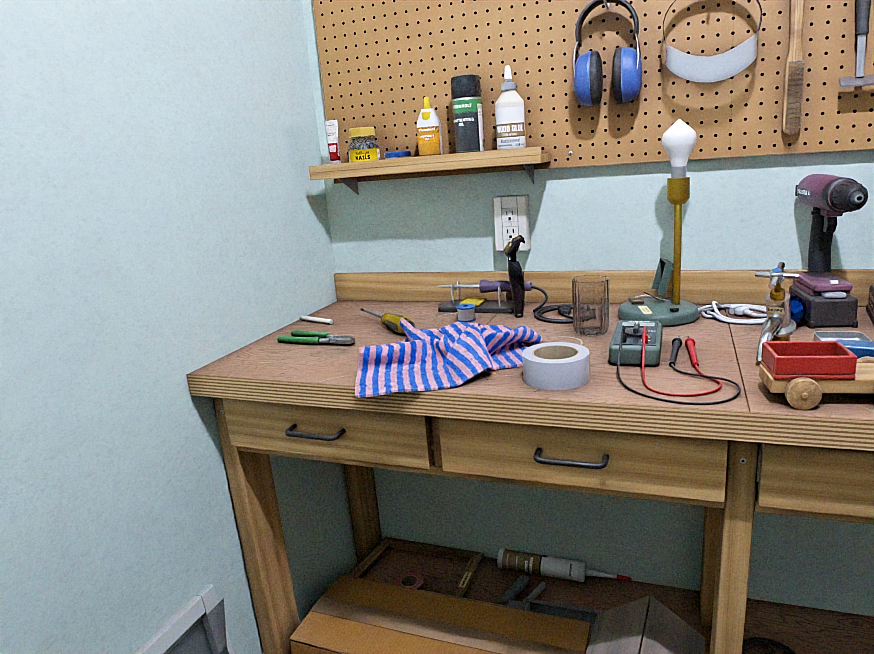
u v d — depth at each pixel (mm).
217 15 1138
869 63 1030
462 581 1517
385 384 937
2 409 786
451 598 1363
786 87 1067
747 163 1161
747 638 1273
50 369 849
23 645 814
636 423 812
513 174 1329
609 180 1261
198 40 1095
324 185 1502
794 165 1133
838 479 764
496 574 1556
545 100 1242
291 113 1367
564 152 1257
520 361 993
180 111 1061
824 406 752
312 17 1394
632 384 874
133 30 962
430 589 1522
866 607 1308
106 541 939
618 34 1160
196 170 1102
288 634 1320
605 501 1466
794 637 1269
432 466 1004
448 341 1024
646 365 933
